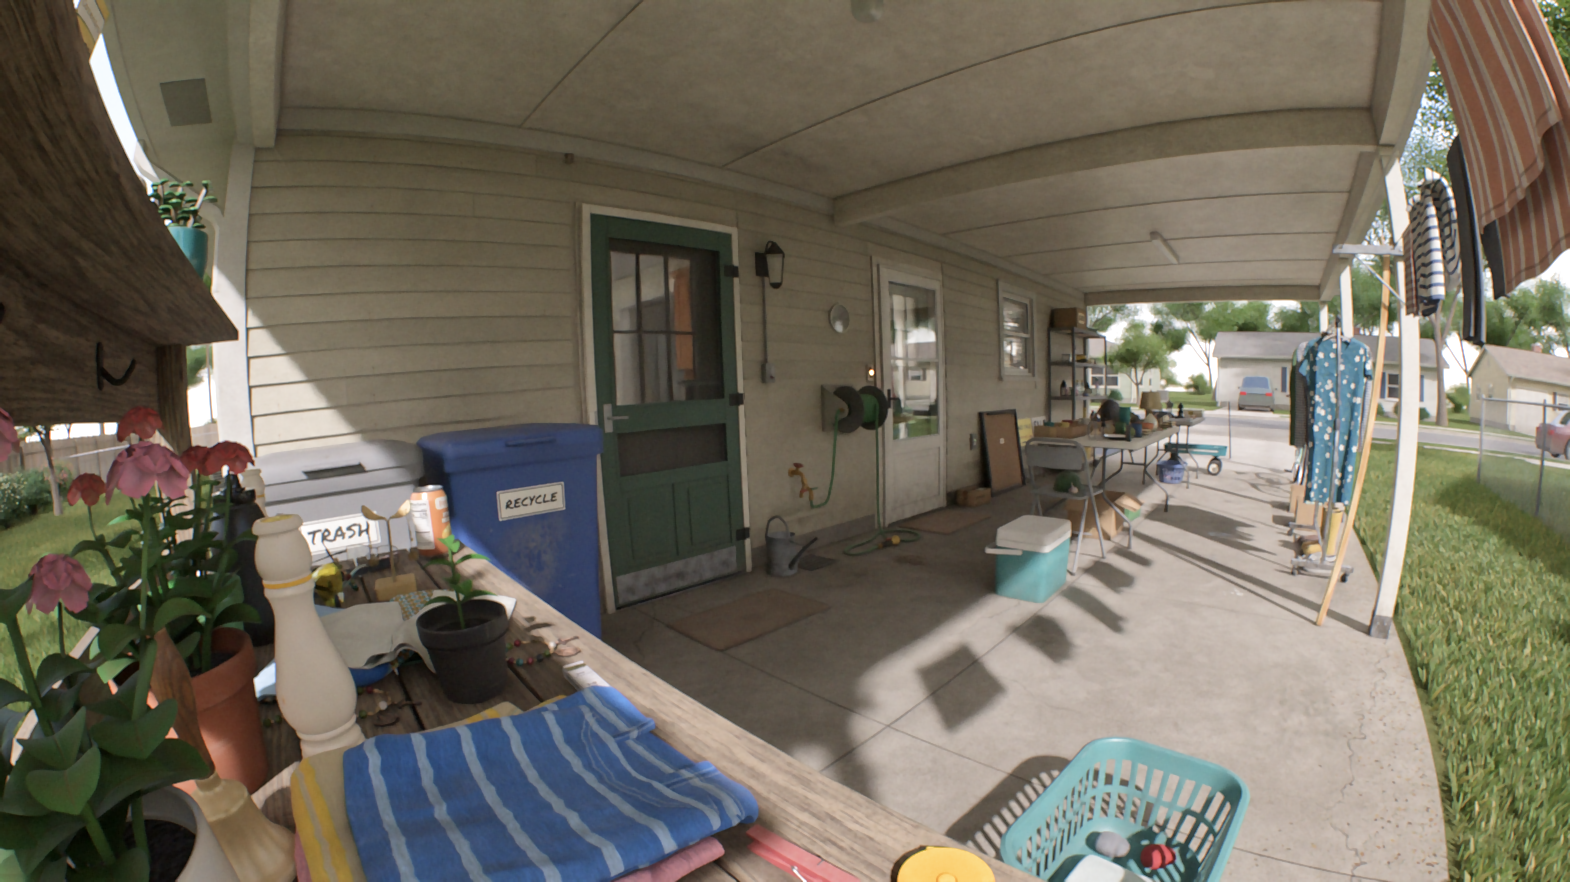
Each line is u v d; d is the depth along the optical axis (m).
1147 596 2.753
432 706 0.448
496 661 0.469
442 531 0.917
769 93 2.278
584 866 0.246
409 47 1.509
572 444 2.007
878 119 2.559
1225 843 0.820
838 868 0.268
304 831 0.235
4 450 0.085
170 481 0.156
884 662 2.316
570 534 2.076
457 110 2.059
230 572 0.498
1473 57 0.205
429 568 0.866
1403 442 1.713
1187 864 1.036
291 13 1.078
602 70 1.955
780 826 0.321
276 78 1.247
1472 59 0.210
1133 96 2.054
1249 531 3.751
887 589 3.177
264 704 0.411
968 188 3.119
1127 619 2.503
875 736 1.793
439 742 0.328
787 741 1.791
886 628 2.655
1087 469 3.112
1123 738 1.230
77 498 0.232
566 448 1.992
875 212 3.618
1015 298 6.068
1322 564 2.604
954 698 1.990
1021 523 3.021
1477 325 0.706
